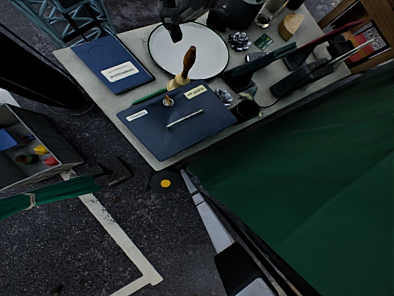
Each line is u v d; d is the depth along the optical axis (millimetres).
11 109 742
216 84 416
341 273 104
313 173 230
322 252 121
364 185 157
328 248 121
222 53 418
